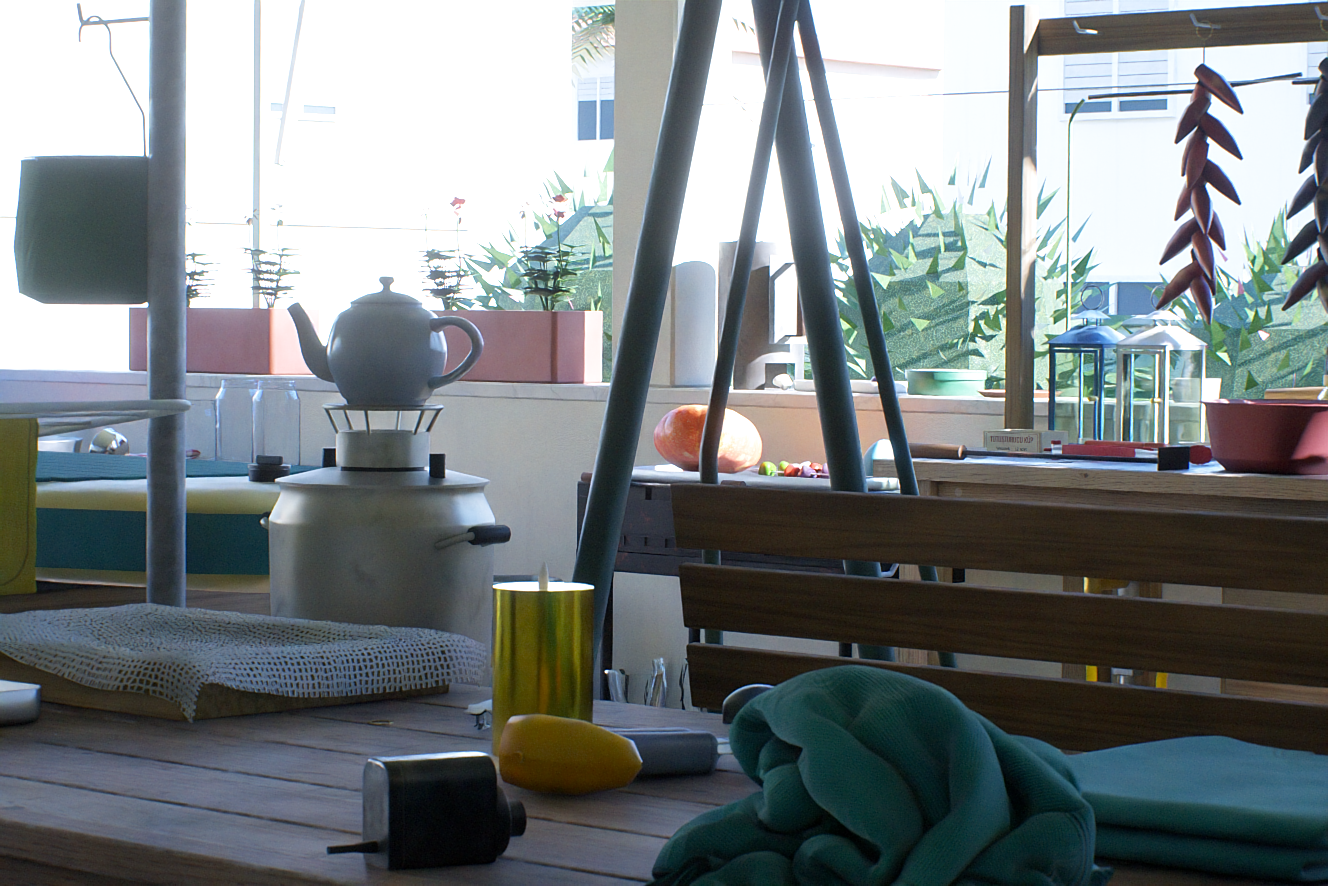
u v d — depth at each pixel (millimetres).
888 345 15500
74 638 2905
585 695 2512
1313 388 5478
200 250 18192
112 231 3454
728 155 6401
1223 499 4901
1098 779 2160
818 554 3127
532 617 2492
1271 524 2789
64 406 3203
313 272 18787
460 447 6691
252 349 7128
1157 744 2304
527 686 2495
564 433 6498
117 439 6537
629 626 6394
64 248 3463
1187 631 2864
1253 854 1987
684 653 6302
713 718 2764
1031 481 5072
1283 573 2789
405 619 3279
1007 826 1841
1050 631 2962
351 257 18990
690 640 6141
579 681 2506
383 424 6839
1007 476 5101
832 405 3536
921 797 1854
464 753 2049
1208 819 2002
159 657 2717
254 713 2765
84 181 3454
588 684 2516
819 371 3531
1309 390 5479
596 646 3275
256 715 2757
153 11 3431
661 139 3349
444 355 3359
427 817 2013
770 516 3158
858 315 15721
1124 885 1980
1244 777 2174
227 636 3101
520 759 2301
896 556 3065
